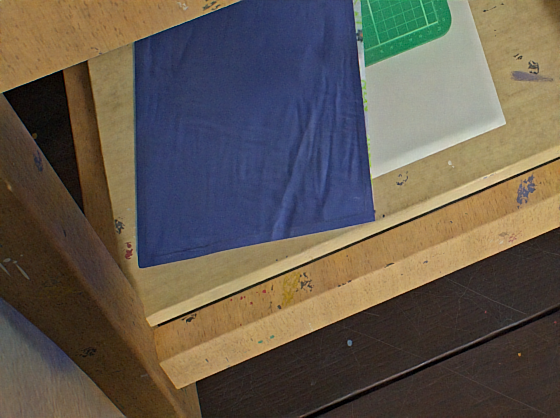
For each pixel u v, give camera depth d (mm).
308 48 1066
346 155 1028
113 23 647
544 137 1034
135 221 1014
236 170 1026
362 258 1017
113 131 1051
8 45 629
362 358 1152
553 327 1158
